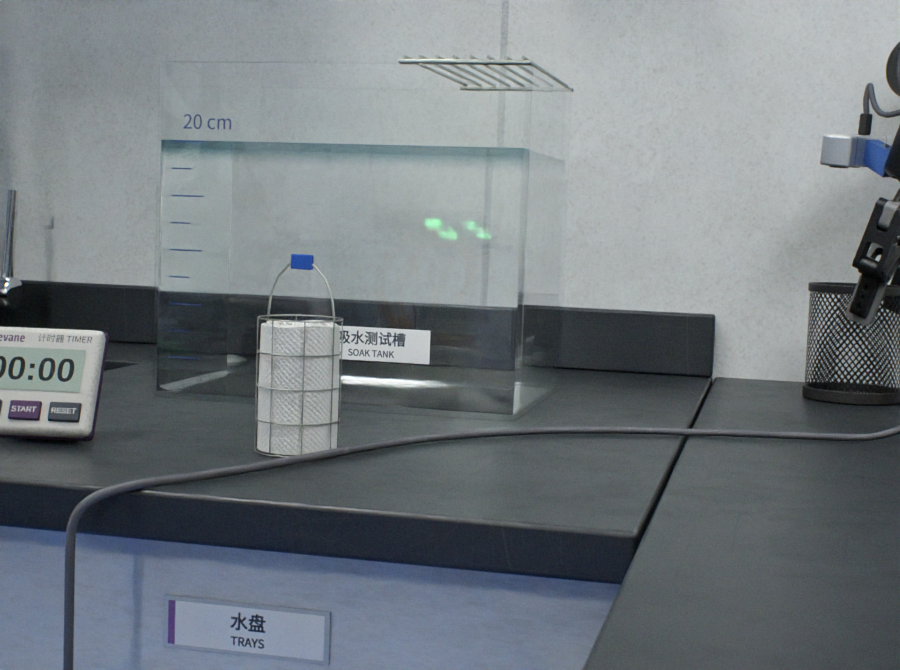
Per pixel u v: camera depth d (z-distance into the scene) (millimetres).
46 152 1504
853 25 1302
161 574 763
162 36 1463
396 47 1405
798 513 712
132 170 1482
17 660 787
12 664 788
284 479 754
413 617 730
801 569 595
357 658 739
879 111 1176
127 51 1474
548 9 1367
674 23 1340
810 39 1311
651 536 648
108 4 1475
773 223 1331
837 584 572
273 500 699
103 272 1497
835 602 544
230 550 752
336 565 739
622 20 1351
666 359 1345
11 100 1509
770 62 1321
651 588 555
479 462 828
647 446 910
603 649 473
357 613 738
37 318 1500
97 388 847
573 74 1366
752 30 1323
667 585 561
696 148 1343
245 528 701
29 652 785
